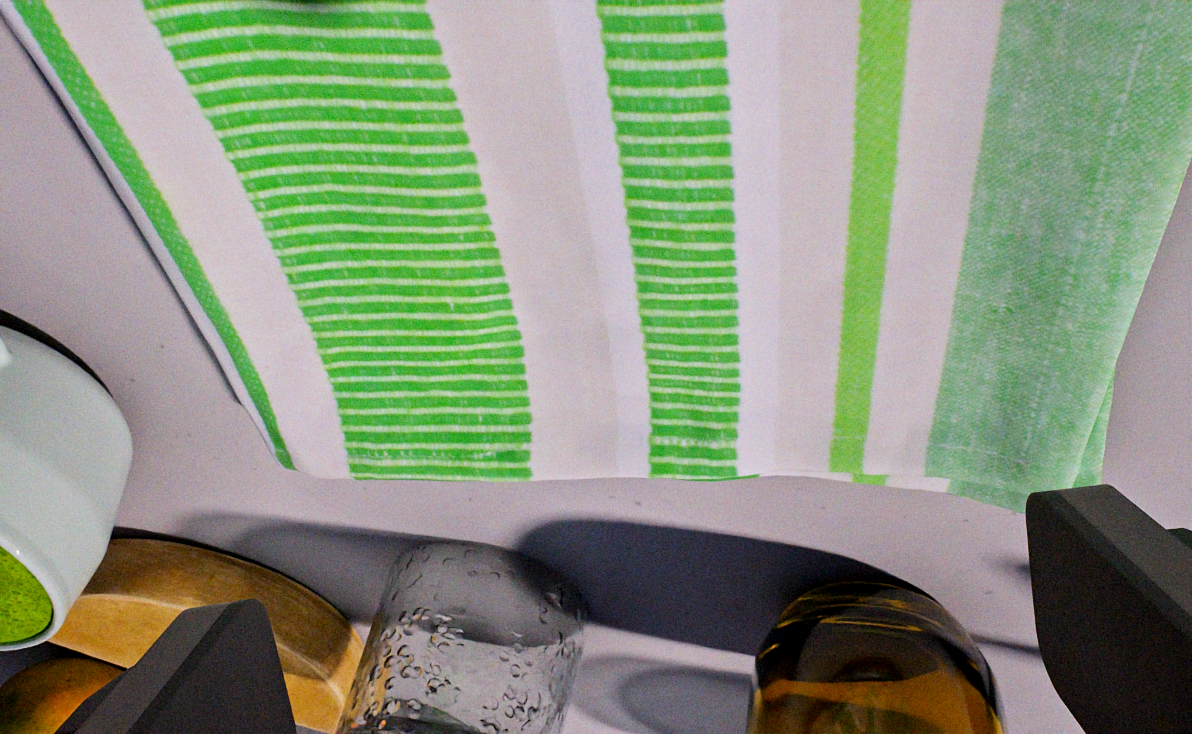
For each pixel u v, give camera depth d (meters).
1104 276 0.208
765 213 0.222
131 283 0.297
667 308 0.249
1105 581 0.087
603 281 0.246
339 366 0.278
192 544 0.404
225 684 0.099
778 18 0.192
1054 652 0.103
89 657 0.502
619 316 0.253
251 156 0.231
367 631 0.431
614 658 0.407
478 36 0.205
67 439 0.301
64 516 0.294
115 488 0.322
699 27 0.195
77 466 0.301
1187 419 0.257
